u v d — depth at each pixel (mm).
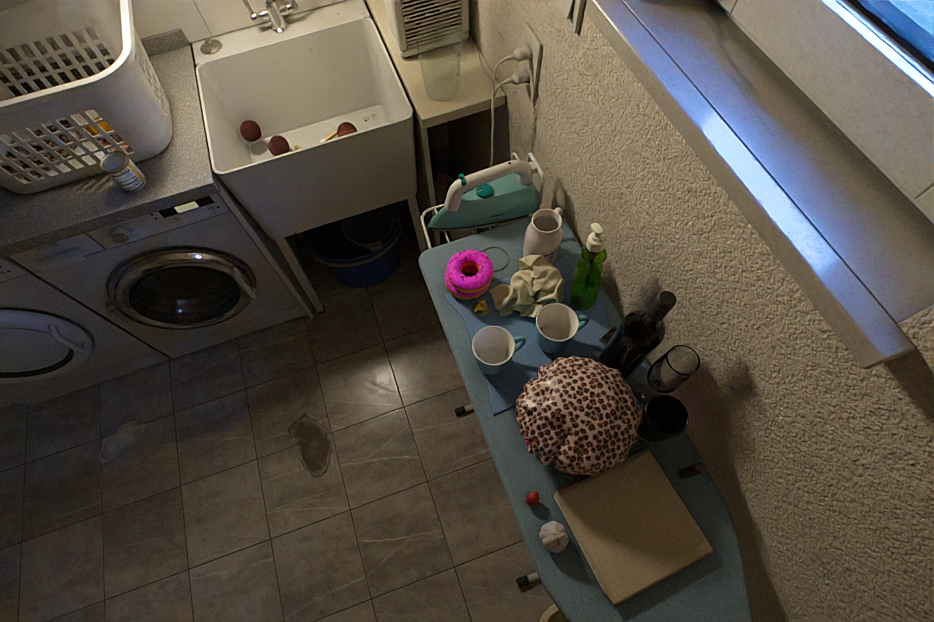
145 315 1665
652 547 839
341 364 1991
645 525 854
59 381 1895
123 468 1861
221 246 1551
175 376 2014
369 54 1615
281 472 1818
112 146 1230
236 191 1342
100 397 1994
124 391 1999
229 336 2026
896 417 525
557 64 998
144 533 1755
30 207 1261
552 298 1031
